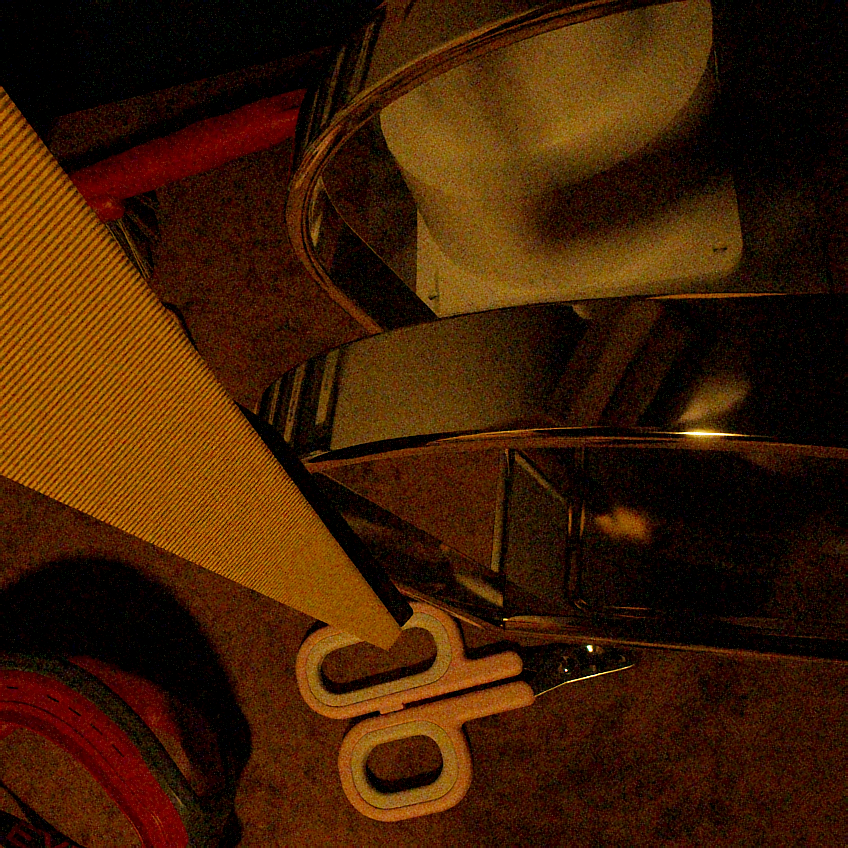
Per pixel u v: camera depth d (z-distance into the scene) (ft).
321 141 0.314
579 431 0.207
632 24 1.127
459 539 1.380
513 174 1.215
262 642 1.467
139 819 1.253
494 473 1.392
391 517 0.453
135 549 1.646
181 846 1.240
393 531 0.454
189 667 1.510
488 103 1.164
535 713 1.244
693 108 1.160
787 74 0.296
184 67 2.284
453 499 1.407
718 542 0.511
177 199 1.920
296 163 0.333
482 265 1.389
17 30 2.262
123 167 1.689
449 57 0.265
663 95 1.156
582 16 0.243
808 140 1.356
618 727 1.193
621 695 1.204
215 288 1.783
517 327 0.222
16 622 1.710
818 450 0.190
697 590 0.510
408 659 1.350
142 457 0.168
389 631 0.274
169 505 0.180
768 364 0.194
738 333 0.198
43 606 1.694
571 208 1.209
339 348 0.264
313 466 0.268
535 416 0.213
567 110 1.162
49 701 1.332
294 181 0.341
